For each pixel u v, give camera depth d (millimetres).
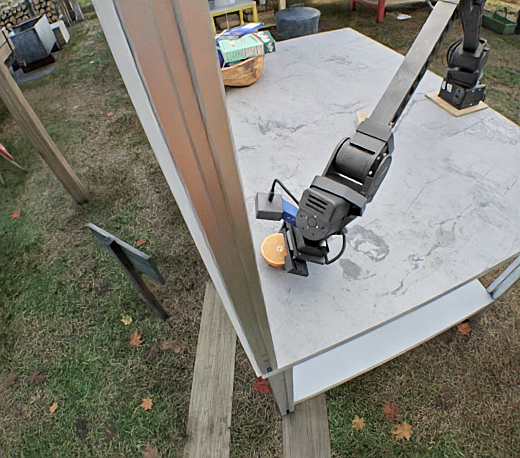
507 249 558
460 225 608
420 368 1128
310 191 423
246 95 1037
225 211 180
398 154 766
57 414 1127
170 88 111
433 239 593
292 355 482
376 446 973
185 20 96
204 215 167
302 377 950
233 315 271
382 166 425
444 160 737
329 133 850
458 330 1197
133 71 102
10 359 1290
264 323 312
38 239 1765
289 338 500
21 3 4685
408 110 892
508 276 958
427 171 717
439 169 718
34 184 2139
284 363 475
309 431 1035
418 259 569
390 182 705
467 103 852
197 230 173
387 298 526
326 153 795
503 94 2319
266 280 573
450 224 612
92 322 1383
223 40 986
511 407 973
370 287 543
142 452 1026
